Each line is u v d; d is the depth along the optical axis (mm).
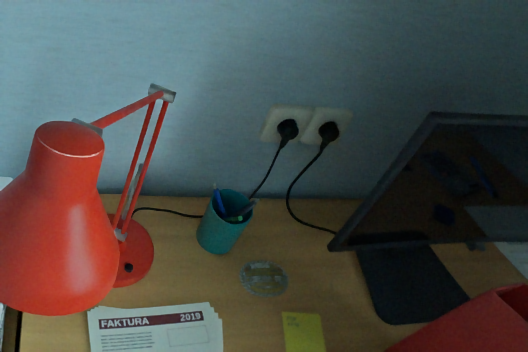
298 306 711
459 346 513
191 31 671
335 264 774
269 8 637
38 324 683
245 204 771
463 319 506
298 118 764
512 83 706
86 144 306
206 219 769
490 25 626
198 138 824
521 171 534
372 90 732
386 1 612
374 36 656
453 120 463
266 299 723
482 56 668
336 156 851
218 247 774
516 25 624
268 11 640
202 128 806
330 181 905
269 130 786
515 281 746
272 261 781
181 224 841
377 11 625
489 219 622
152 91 602
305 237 822
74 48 700
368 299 716
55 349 653
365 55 682
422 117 772
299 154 848
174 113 784
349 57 687
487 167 526
